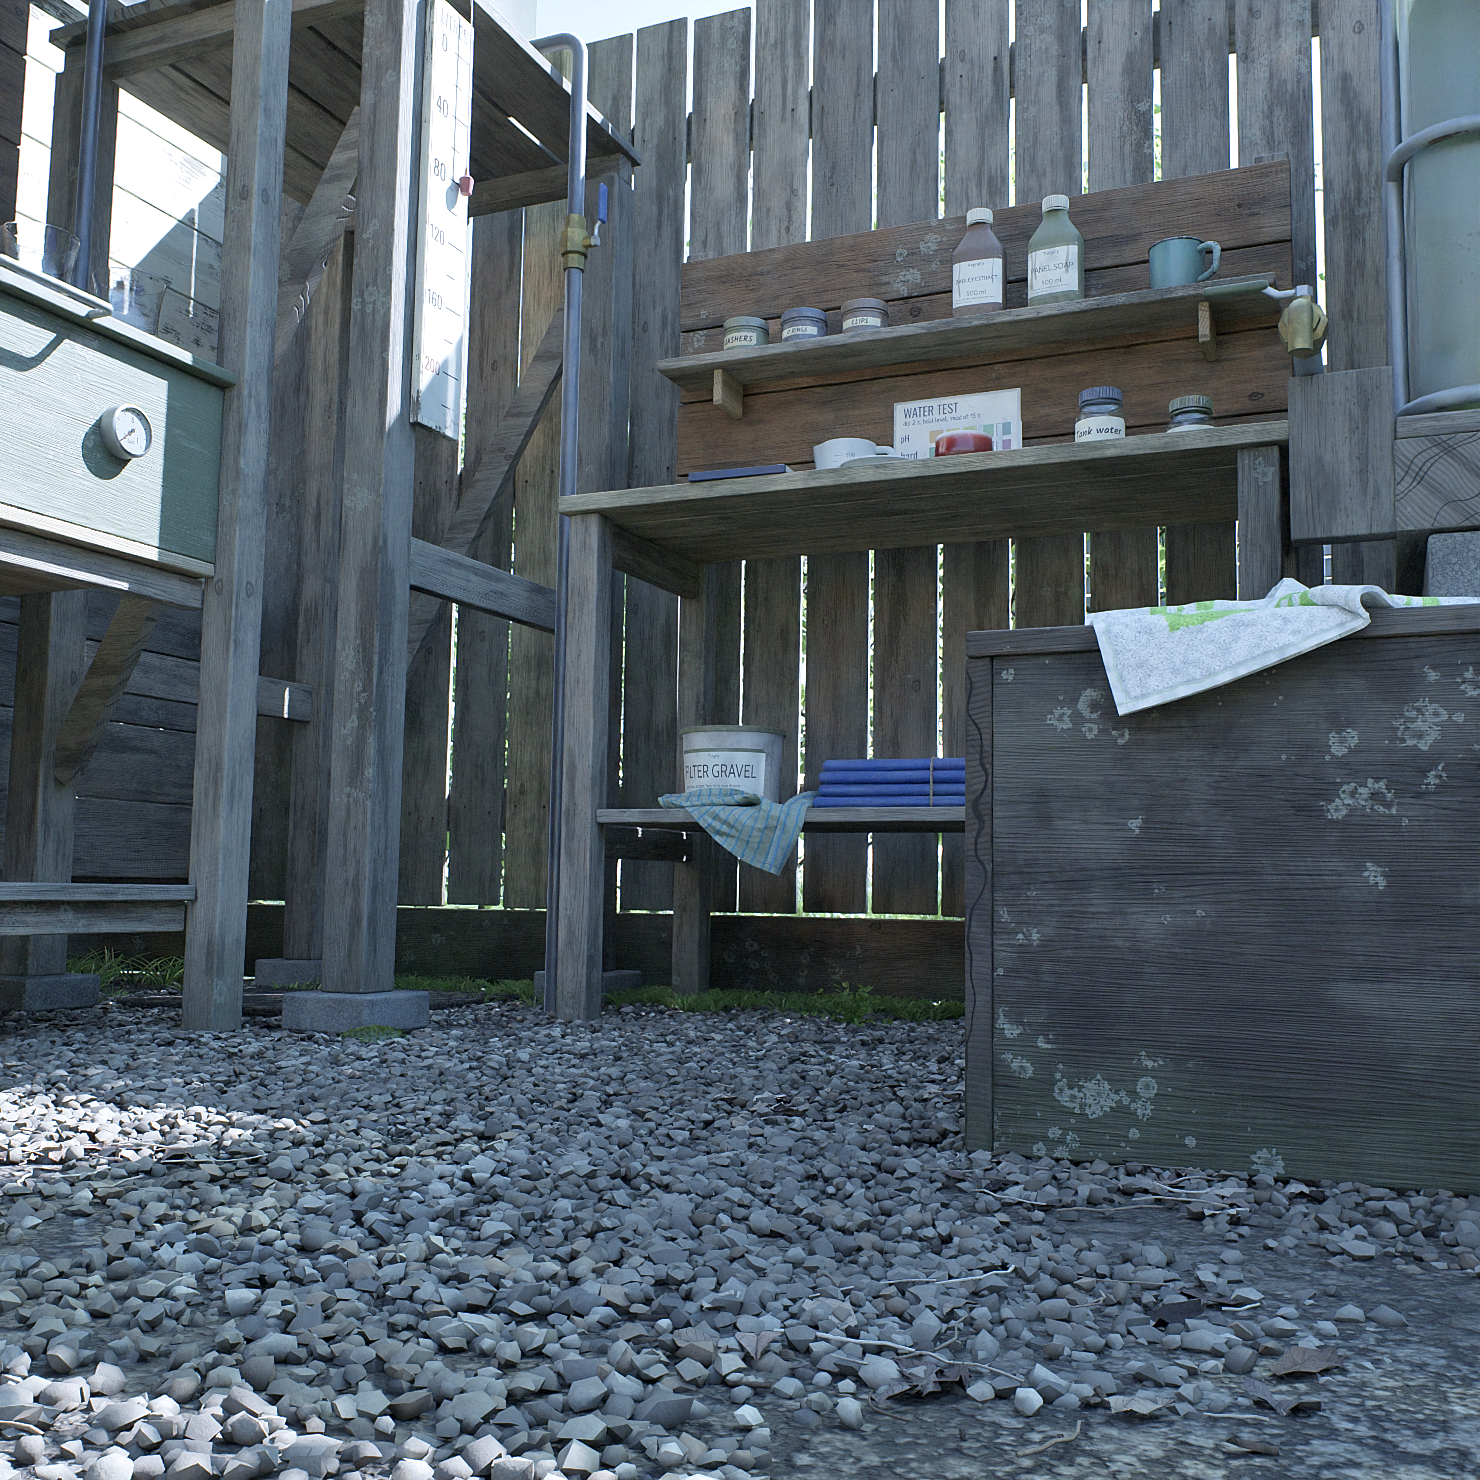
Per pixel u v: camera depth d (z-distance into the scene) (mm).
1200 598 2344
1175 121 2436
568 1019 2138
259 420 1996
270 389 2018
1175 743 1085
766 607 2645
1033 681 1132
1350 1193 989
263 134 2018
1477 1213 912
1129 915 1086
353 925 1958
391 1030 1862
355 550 2019
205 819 1926
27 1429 521
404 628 2046
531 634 2838
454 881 2854
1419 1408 578
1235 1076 1046
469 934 2825
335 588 2851
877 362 2417
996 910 1126
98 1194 920
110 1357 617
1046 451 1921
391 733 2014
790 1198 946
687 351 2588
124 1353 630
